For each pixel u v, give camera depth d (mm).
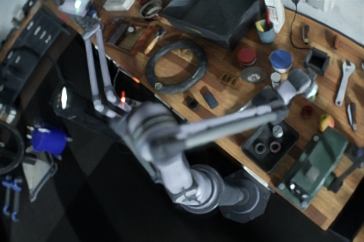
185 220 1621
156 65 1107
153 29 1210
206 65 966
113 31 1331
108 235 1814
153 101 2120
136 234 1720
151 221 1718
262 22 868
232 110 872
